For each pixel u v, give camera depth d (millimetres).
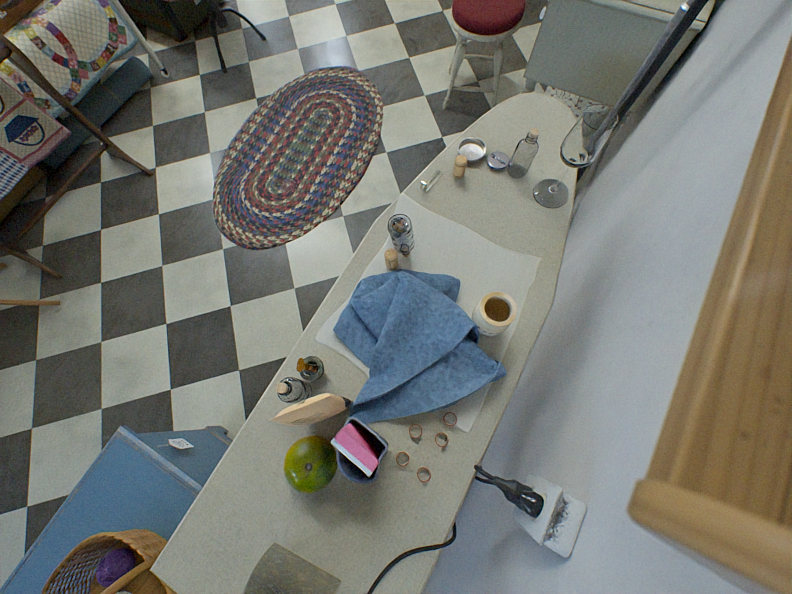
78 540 821
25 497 1355
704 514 87
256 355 1469
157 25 2080
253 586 381
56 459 1392
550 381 733
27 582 801
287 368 590
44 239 1731
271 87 1948
